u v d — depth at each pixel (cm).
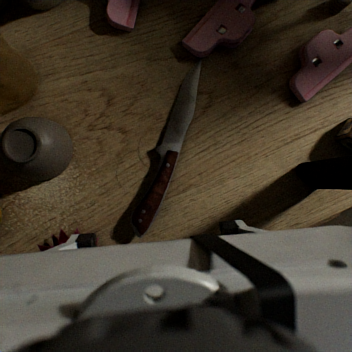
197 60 41.1
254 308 10.2
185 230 40.3
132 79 40.6
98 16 40.7
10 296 12.8
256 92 41.3
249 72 41.3
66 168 39.9
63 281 13.2
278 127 41.3
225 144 40.9
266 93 41.4
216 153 40.8
